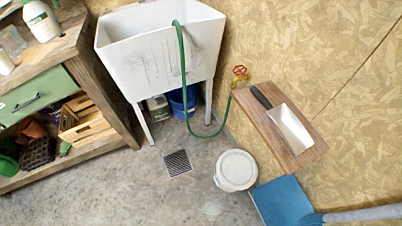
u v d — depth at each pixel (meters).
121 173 1.129
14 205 1.009
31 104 0.520
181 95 1.356
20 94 0.461
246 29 0.547
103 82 1.169
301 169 0.541
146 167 1.142
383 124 0.219
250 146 0.907
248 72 0.656
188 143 1.217
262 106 0.480
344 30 0.231
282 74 0.481
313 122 0.425
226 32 0.683
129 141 1.068
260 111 0.471
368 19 0.174
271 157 0.730
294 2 0.310
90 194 1.056
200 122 1.309
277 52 0.459
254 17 0.476
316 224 0.464
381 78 0.197
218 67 0.922
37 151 0.887
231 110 0.984
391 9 0.128
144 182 1.085
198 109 1.381
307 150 0.390
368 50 0.201
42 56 0.432
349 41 0.232
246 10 0.492
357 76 0.247
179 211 0.970
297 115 0.454
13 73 0.415
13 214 0.967
